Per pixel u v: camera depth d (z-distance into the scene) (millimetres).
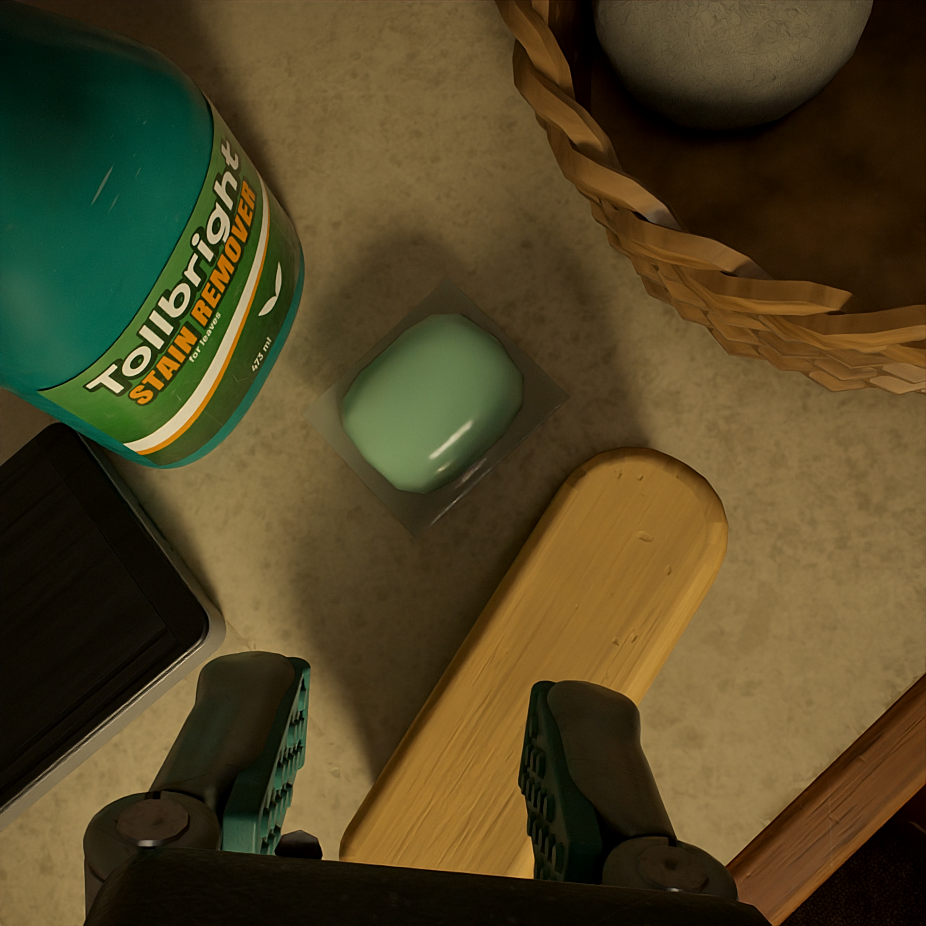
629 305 294
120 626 291
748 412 282
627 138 299
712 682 271
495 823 236
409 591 291
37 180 206
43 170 206
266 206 278
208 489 309
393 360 284
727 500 279
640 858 105
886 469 272
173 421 279
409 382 281
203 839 103
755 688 268
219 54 337
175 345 258
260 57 334
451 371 279
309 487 303
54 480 303
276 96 330
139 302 239
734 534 277
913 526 268
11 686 294
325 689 290
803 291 215
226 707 126
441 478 278
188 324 259
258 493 305
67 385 241
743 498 278
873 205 281
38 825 299
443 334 282
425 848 238
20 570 300
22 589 299
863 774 260
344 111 324
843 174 284
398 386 281
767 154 290
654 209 227
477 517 291
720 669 271
